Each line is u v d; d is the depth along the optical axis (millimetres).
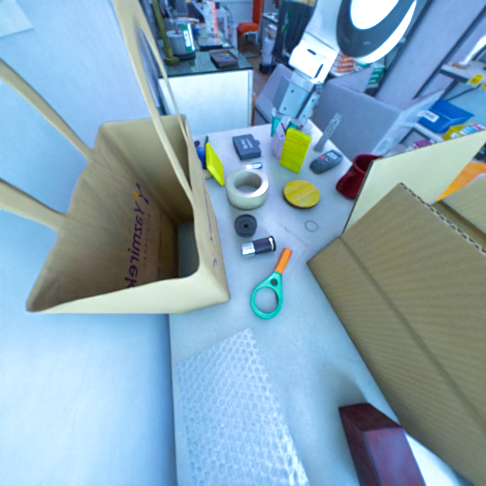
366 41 230
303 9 2229
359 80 1351
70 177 166
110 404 145
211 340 252
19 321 101
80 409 121
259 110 1201
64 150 167
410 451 163
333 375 231
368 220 151
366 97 1117
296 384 226
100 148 159
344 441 200
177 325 262
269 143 522
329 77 2291
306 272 307
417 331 147
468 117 1296
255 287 281
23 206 87
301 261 319
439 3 1403
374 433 168
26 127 136
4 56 133
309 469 189
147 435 178
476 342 106
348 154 1398
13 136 124
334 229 357
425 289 124
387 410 214
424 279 122
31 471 90
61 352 119
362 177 345
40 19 181
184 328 260
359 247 177
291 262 317
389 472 156
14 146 123
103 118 255
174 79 594
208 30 901
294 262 317
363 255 176
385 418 185
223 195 406
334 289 250
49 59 179
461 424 136
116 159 181
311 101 397
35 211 93
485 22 1222
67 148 172
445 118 1306
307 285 295
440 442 160
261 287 287
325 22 285
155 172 235
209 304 256
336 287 244
